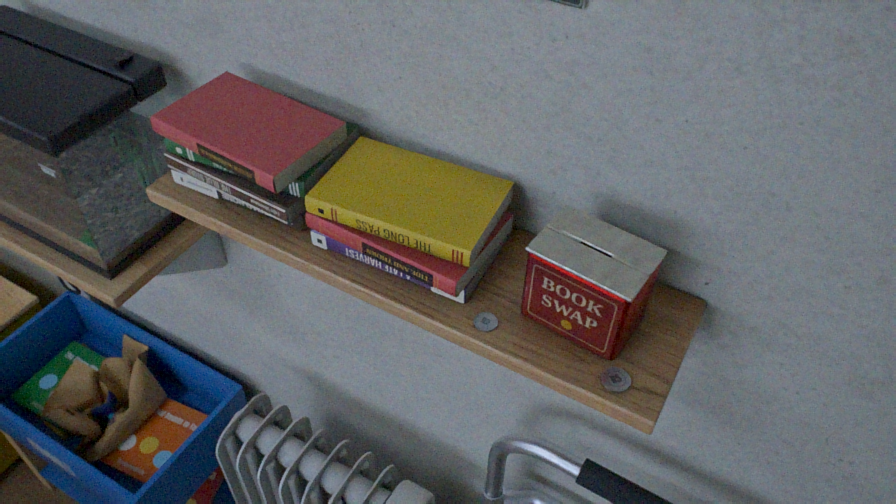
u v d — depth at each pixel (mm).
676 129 613
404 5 679
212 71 893
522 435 910
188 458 1343
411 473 1331
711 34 548
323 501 1166
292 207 742
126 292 945
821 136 552
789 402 739
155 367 1585
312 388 1324
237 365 1442
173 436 1449
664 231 686
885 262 589
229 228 780
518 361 658
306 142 741
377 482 1096
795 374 712
